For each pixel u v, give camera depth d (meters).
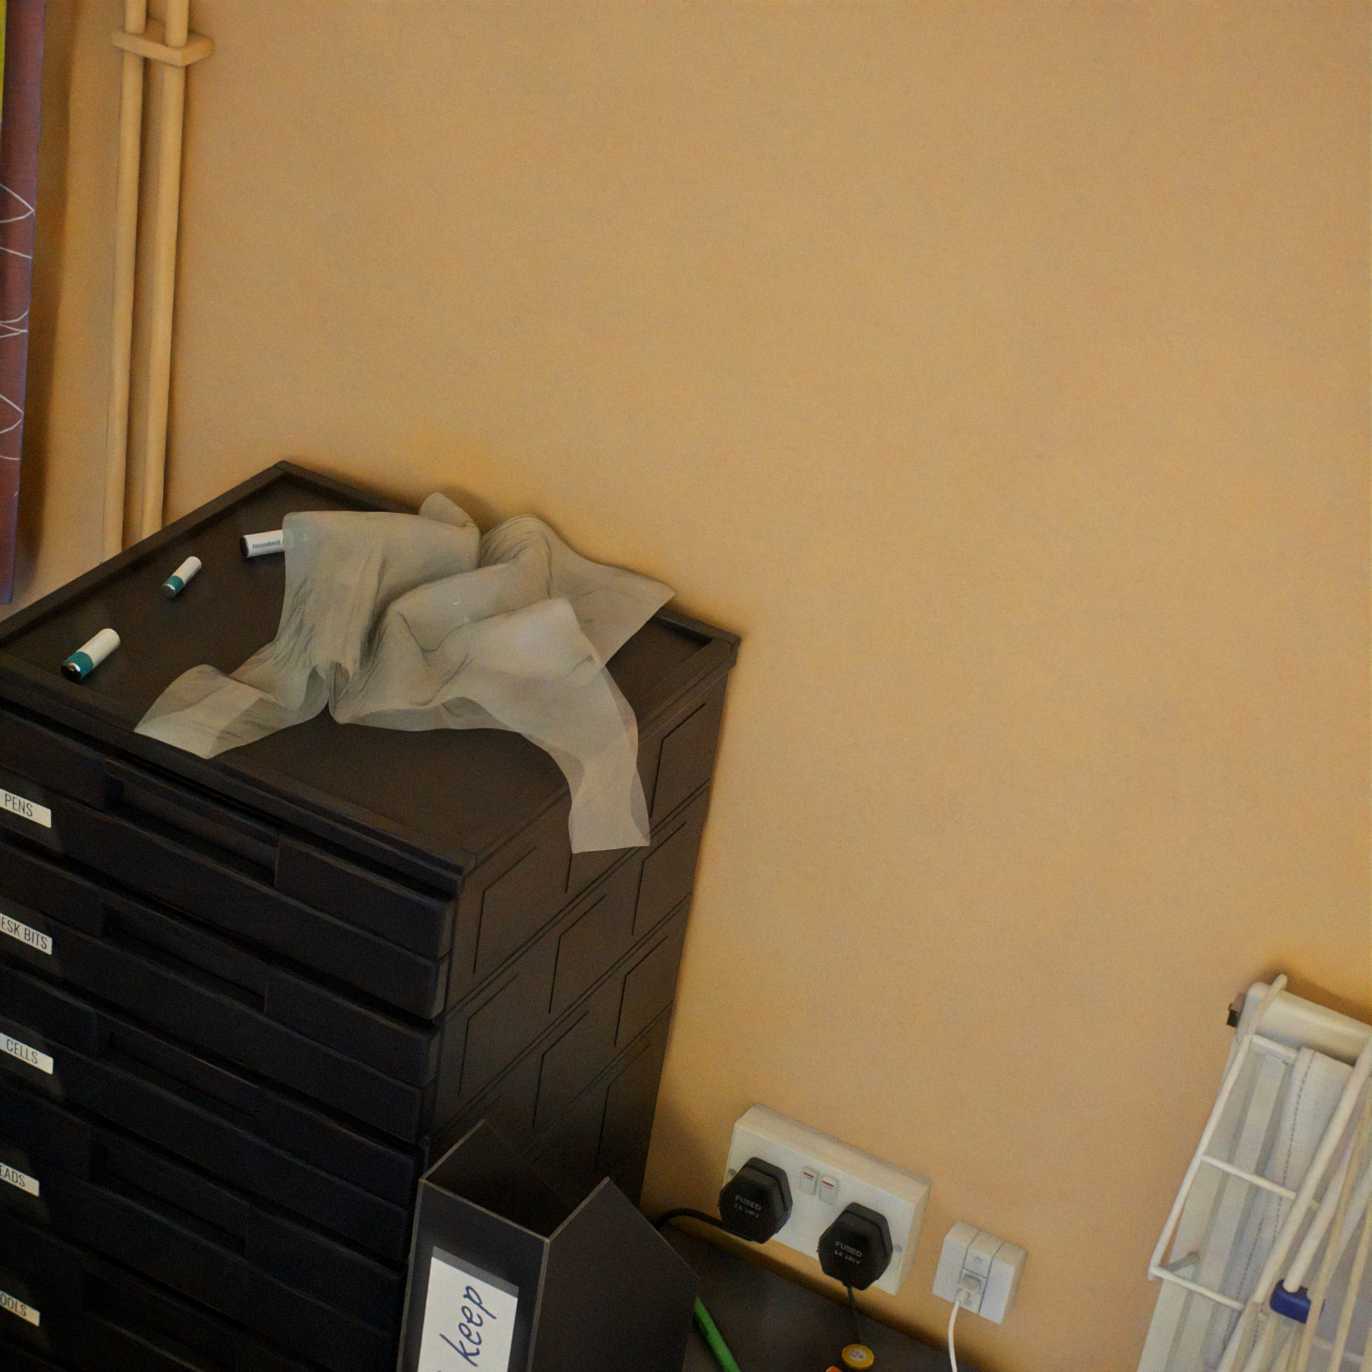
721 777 2.107
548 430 2.058
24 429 2.298
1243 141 1.735
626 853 1.961
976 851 2.026
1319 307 1.753
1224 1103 1.834
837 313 1.911
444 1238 1.769
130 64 2.059
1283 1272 1.884
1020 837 2.004
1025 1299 2.163
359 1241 1.884
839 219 1.883
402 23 1.983
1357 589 1.813
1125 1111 2.053
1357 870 1.891
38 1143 1.999
